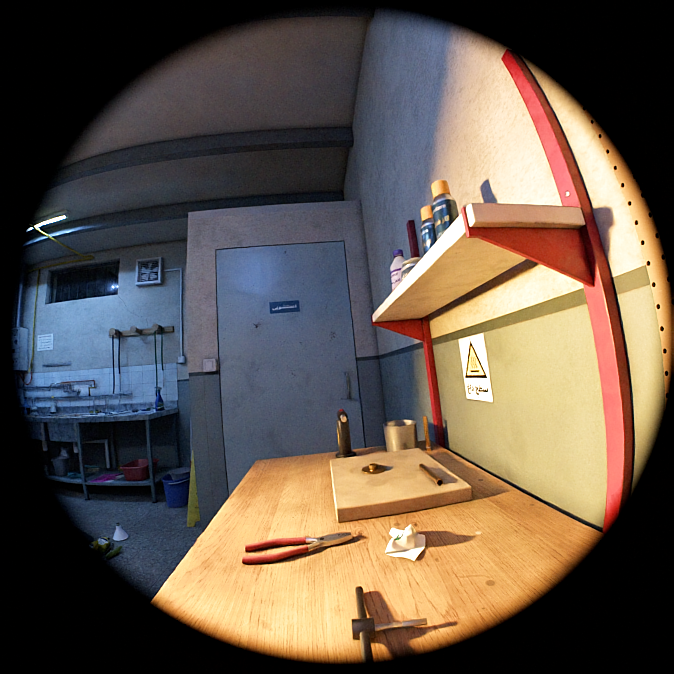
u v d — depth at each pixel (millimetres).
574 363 421
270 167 2477
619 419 321
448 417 915
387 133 1259
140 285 3410
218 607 295
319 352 1892
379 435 1843
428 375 1002
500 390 629
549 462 481
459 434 845
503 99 491
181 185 2533
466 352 767
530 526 404
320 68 1597
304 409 1833
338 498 551
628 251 310
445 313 878
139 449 3157
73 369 3216
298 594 324
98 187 2306
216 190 2691
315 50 1468
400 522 487
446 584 314
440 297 721
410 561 373
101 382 3222
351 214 2049
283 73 1603
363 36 1394
